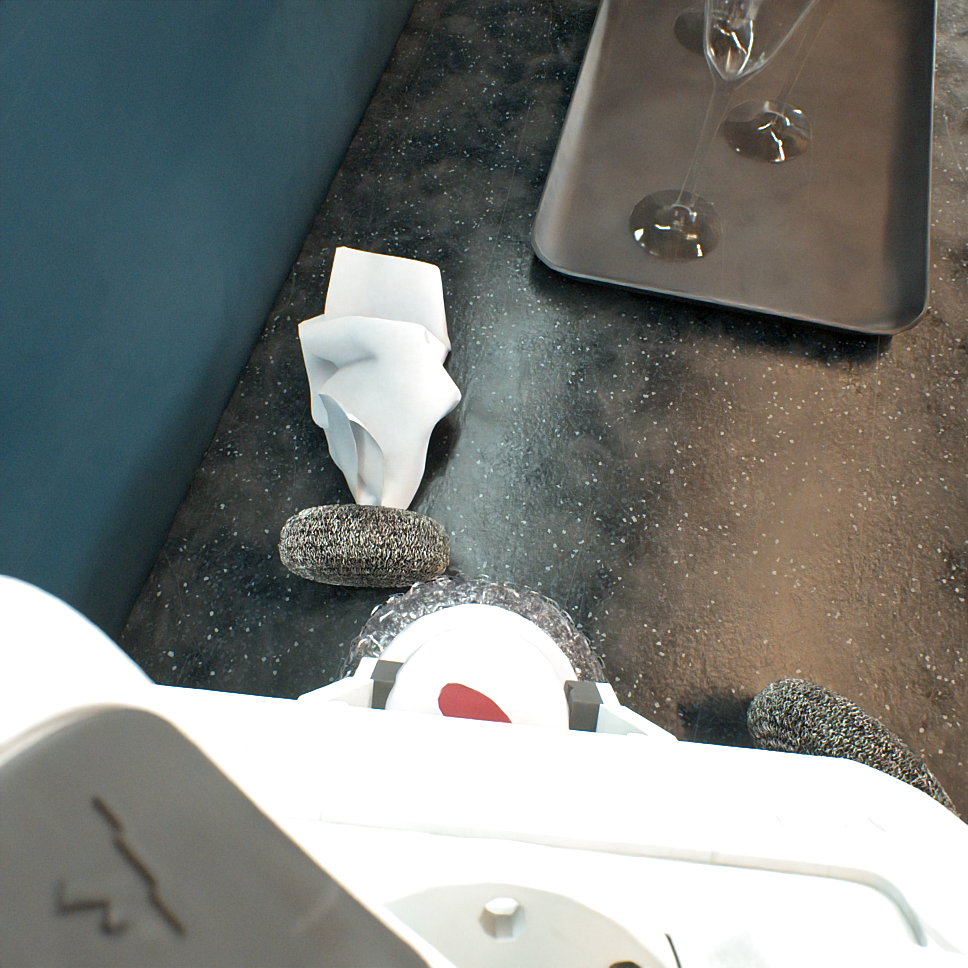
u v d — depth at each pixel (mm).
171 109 262
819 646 291
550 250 374
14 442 225
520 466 330
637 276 370
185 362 310
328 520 242
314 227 398
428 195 405
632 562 309
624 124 417
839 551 307
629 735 155
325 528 240
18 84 198
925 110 392
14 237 207
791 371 346
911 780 200
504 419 341
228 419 348
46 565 253
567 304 368
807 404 338
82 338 244
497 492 325
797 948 75
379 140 426
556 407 343
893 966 75
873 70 427
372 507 252
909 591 299
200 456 343
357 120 434
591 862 103
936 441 327
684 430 335
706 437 333
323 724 131
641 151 408
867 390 340
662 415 339
